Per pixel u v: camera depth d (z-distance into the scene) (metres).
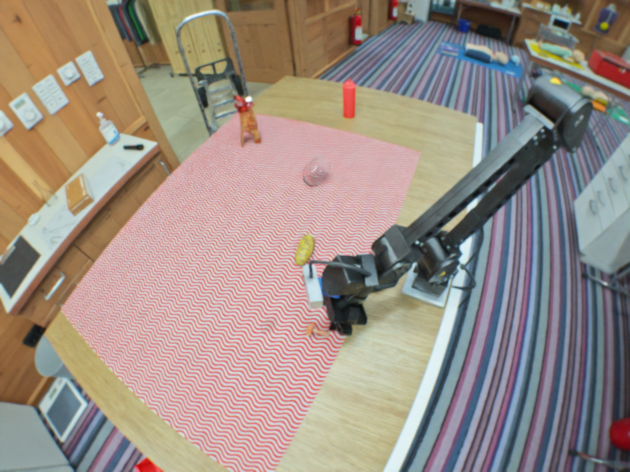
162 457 0.508
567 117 0.271
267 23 2.387
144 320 0.724
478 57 3.415
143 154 1.115
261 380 0.621
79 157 1.138
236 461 0.509
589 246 1.338
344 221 0.869
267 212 0.914
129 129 1.350
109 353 0.665
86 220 0.947
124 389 0.607
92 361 0.650
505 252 1.568
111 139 1.178
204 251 0.846
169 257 0.844
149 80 3.871
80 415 1.136
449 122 1.158
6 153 0.786
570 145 0.323
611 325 1.170
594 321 1.210
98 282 0.808
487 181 0.398
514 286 1.431
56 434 1.068
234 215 0.919
